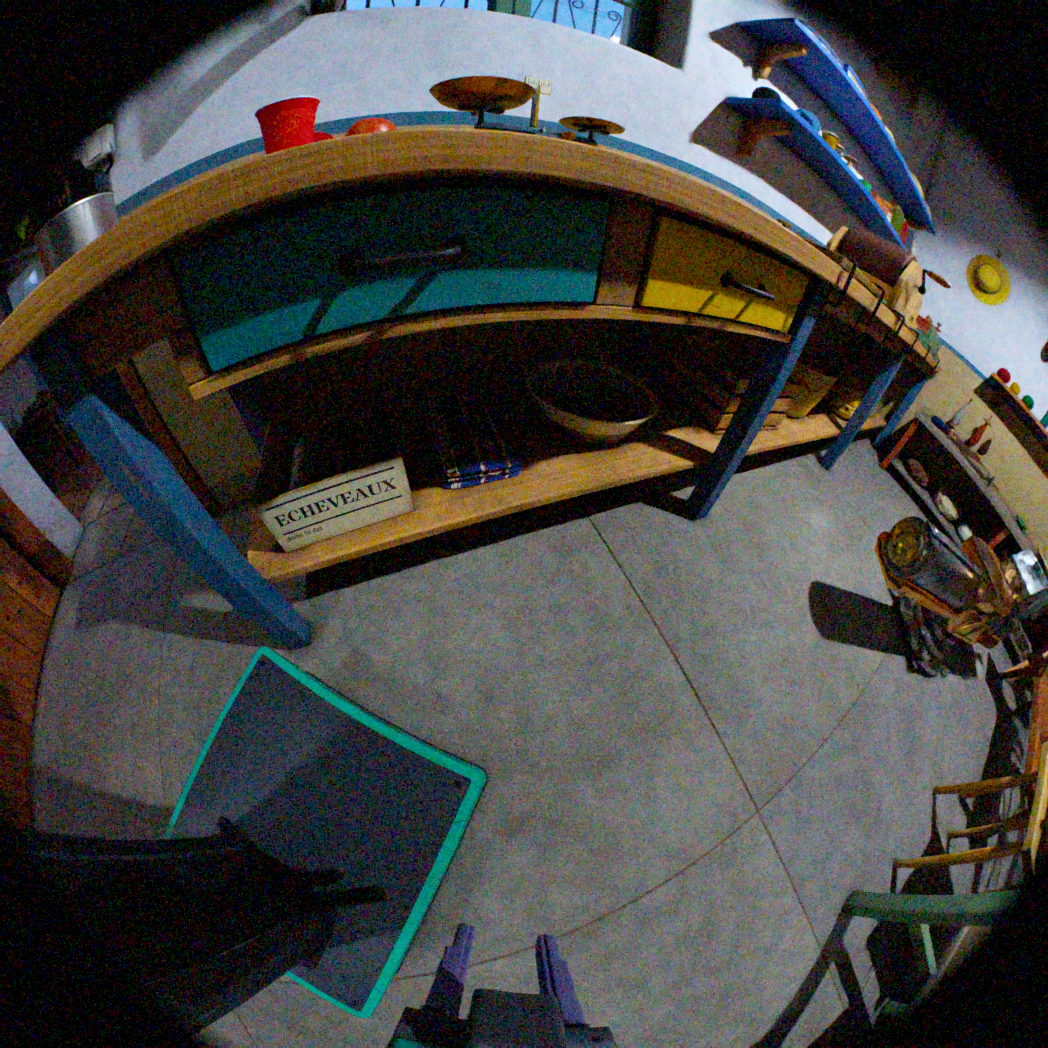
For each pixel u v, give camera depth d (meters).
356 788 0.327
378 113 0.290
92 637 0.498
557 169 0.180
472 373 0.926
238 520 0.838
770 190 0.607
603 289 0.338
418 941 0.328
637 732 0.617
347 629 0.694
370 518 0.611
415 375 0.856
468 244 0.246
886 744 0.549
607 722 0.628
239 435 0.717
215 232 0.156
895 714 0.599
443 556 0.833
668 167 0.543
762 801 0.512
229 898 0.133
